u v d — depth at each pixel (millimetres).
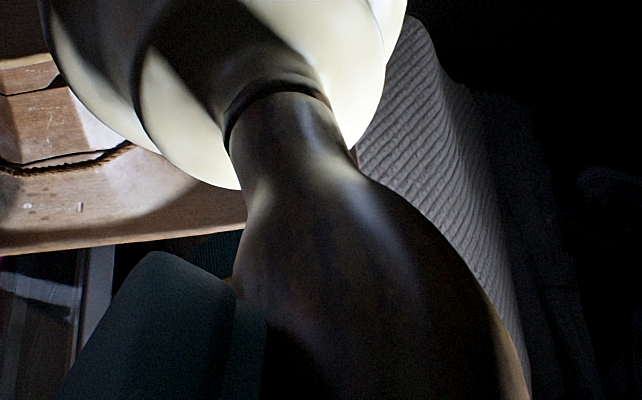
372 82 150
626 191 1633
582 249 1781
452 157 761
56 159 392
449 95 884
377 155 695
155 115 144
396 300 71
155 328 60
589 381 1181
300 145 107
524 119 1559
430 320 69
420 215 88
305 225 83
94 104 190
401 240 79
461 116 882
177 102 142
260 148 111
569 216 1698
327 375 67
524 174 1426
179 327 61
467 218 724
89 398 58
